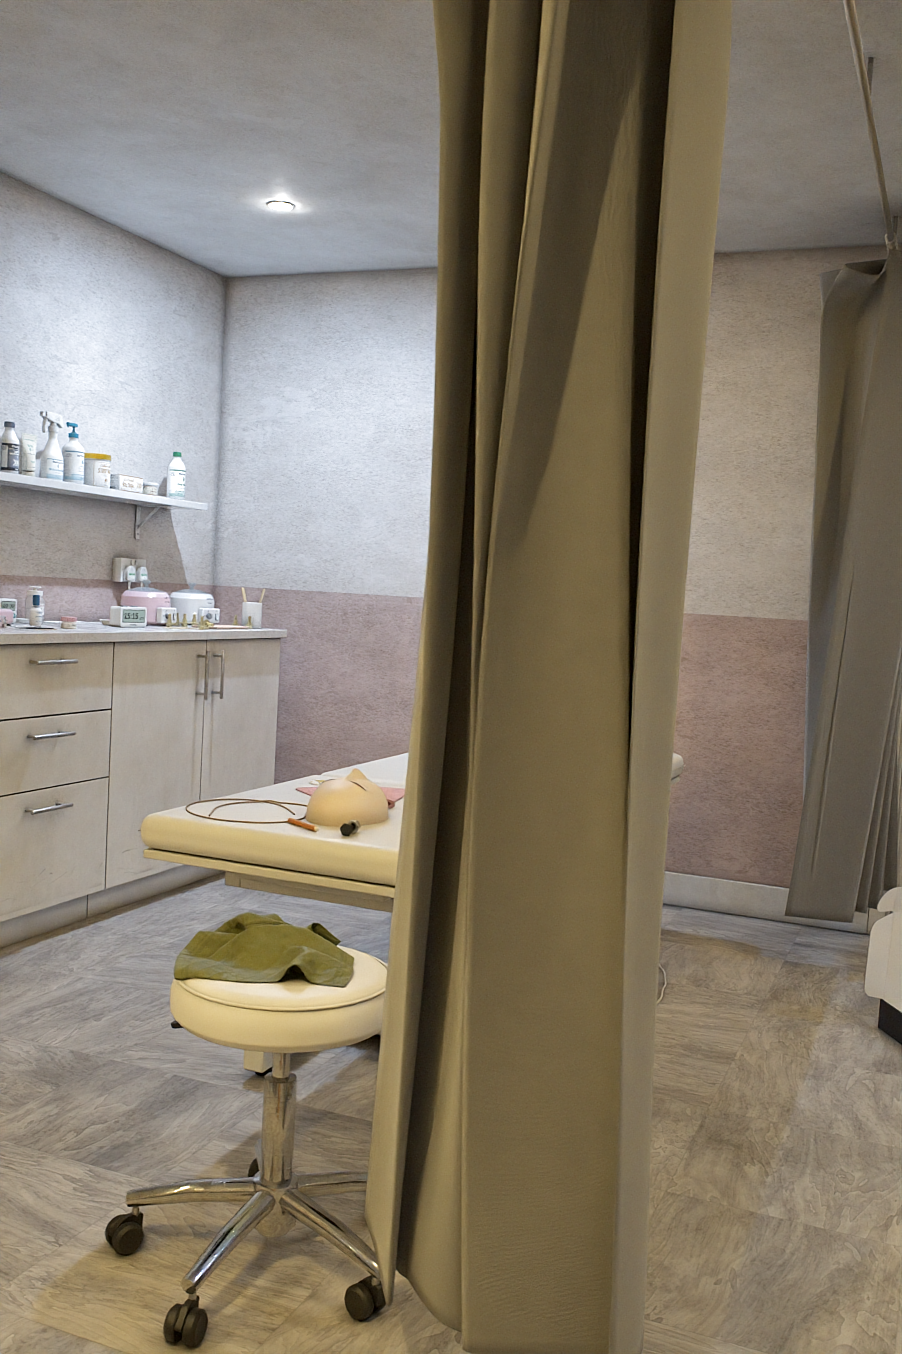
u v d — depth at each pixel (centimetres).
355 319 481.9
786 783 428.0
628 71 144.1
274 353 496.2
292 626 499.0
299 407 493.1
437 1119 161.1
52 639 347.1
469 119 141.8
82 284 423.3
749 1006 336.3
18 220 393.1
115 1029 292.6
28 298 400.0
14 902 344.3
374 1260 181.4
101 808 376.6
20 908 346.8
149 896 414.3
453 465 146.3
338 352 485.4
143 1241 200.2
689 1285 196.5
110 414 442.5
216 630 425.1
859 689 372.6
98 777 374.0
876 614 371.6
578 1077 149.7
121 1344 173.1
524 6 137.3
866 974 320.4
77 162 371.5
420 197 386.0
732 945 396.2
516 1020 150.1
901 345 367.6
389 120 324.0
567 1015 149.9
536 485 145.8
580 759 148.6
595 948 148.8
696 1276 199.2
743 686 431.9
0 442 382.4
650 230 155.1
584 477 146.8
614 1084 148.4
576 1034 149.7
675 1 152.2
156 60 294.7
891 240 366.6
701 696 437.7
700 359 155.8
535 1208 150.1
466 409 148.7
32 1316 178.4
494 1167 150.4
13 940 354.7
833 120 307.4
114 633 372.3
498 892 148.3
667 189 141.8
